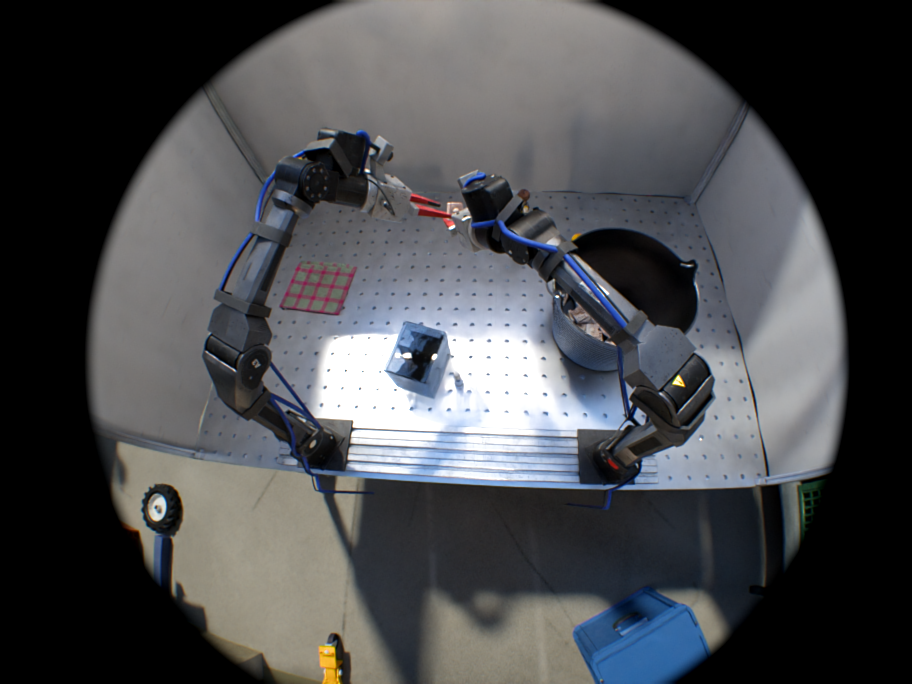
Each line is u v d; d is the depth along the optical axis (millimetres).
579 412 847
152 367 734
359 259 1080
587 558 1350
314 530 1457
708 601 1232
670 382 379
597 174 1057
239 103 849
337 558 1407
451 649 1247
